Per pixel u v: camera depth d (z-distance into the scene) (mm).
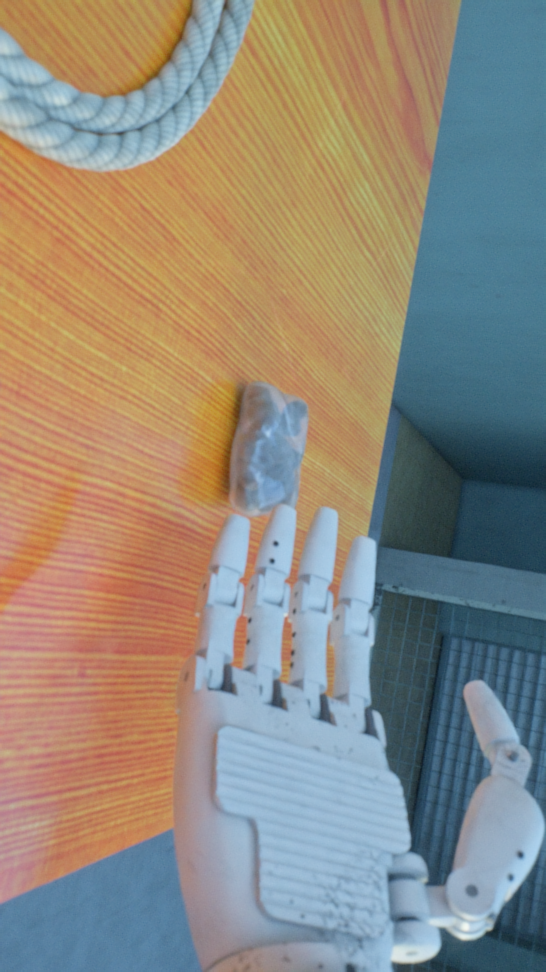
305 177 453
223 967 221
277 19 398
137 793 372
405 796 4736
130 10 294
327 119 471
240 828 243
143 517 346
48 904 1620
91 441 306
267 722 278
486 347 2454
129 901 1917
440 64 671
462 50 1162
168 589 373
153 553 357
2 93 229
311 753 273
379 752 296
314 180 465
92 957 1798
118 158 281
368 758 289
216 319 382
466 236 1743
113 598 333
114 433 319
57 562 297
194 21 321
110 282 304
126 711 354
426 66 636
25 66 235
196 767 258
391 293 629
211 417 390
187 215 347
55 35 261
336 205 501
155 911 2045
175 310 348
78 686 319
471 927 257
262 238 414
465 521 5022
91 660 325
